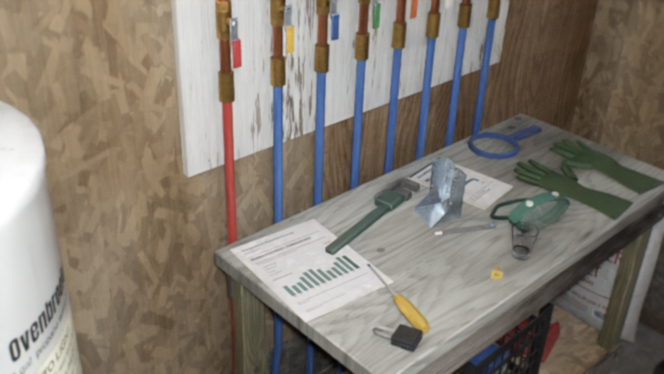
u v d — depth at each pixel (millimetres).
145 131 1497
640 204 1844
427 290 1526
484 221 1752
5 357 858
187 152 1565
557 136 2145
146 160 1526
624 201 1839
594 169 1977
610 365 2227
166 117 1518
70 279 1514
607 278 2597
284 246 1636
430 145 2194
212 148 1607
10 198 813
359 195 1830
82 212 1471
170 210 1621
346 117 1863
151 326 1719
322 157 1780
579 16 2488
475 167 1972
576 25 2498
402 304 1449
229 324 1901
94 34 1341
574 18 2471
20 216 839
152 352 1754
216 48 1511
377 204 1783
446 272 1580
